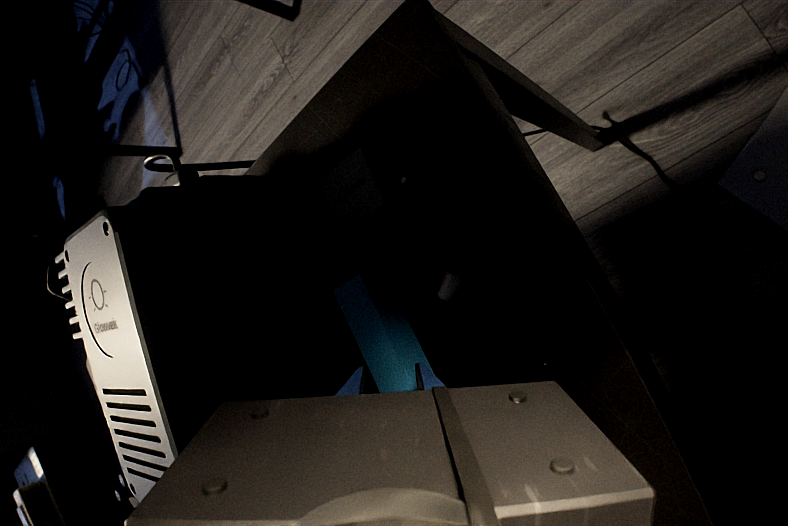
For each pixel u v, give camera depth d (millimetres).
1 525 2254
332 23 1157
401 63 241
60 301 2722
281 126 1318
